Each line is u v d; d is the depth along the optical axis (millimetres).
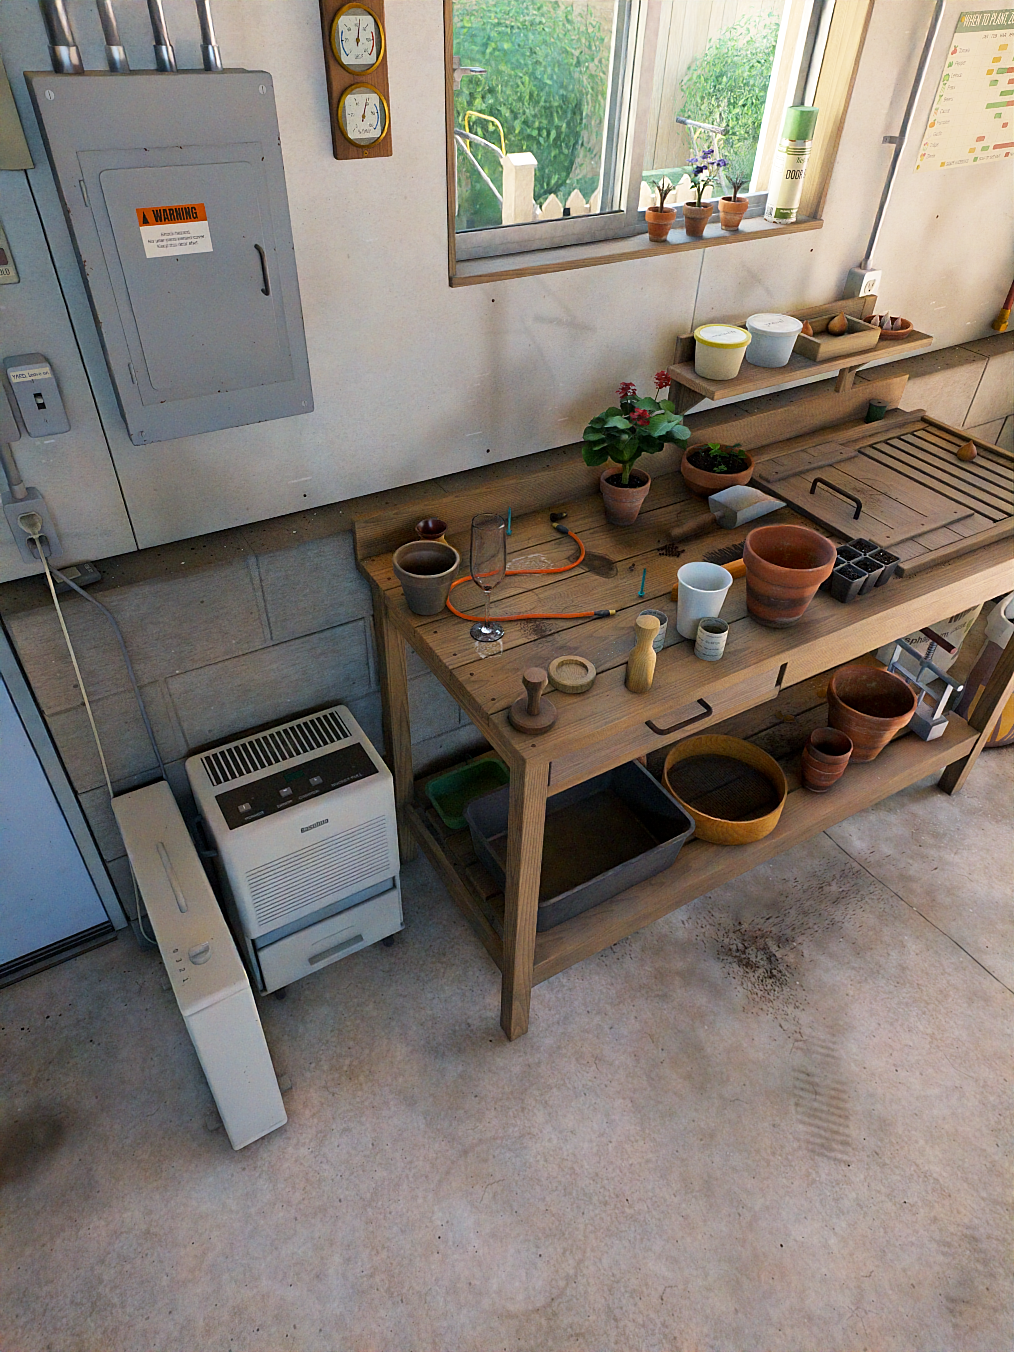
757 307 2011
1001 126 2089
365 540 1654
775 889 2194
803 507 1840
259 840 1593
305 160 1363
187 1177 1665
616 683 1419
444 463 1806
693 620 1483
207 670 1671
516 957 1674
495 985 1973
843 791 2126
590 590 1619
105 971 1977
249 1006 1449
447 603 1563
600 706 1376
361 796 1669
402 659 1811
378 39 1308
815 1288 1562
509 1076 1820
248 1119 1643
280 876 1676
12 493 1387
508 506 1789
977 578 1708
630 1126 1753
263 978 1902
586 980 1989
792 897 2178
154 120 1156
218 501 1598
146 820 1649
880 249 2111
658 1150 1721
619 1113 1771
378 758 1717
